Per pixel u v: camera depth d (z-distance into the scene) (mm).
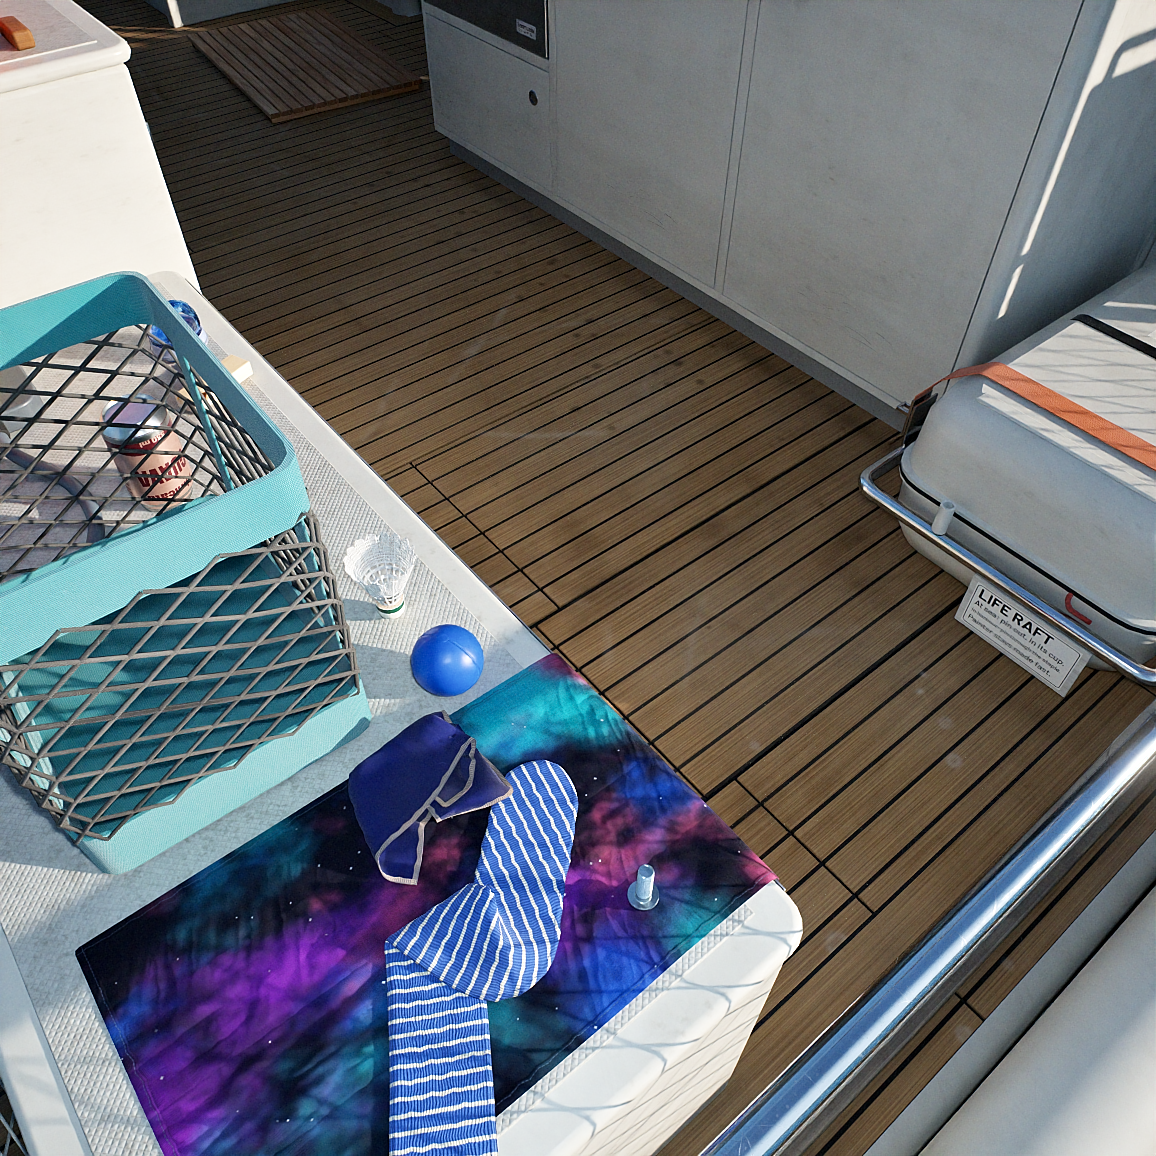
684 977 669
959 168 1421
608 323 2076
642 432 1823
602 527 1648
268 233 2340
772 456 1778
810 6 1489
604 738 798
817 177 1637
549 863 717
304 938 683
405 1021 642
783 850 1244
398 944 668
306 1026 643
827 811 1282
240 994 657
